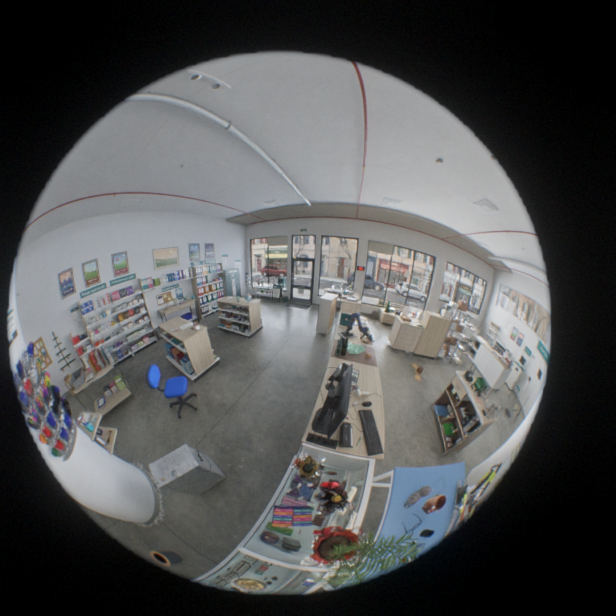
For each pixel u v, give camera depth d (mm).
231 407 2005
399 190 1596
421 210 1901
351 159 1226
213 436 1501
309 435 878
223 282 5862
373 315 5348
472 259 2043
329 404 842
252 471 1122
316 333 4270
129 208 1640
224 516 521
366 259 4856
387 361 2911
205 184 2088
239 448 1398
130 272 2548
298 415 1917
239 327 4093
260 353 3375
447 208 1102
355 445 746
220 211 4149
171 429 1422
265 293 7363
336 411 710
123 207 1431
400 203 2104
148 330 3224
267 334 4205
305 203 3753
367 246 4617
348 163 1364
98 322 1838
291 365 3000
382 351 3301
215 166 1508
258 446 1451
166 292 3867
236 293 6660
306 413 1944
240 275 7279
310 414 1923
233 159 1408
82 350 1262
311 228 5302
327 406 858
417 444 1011
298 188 2630
